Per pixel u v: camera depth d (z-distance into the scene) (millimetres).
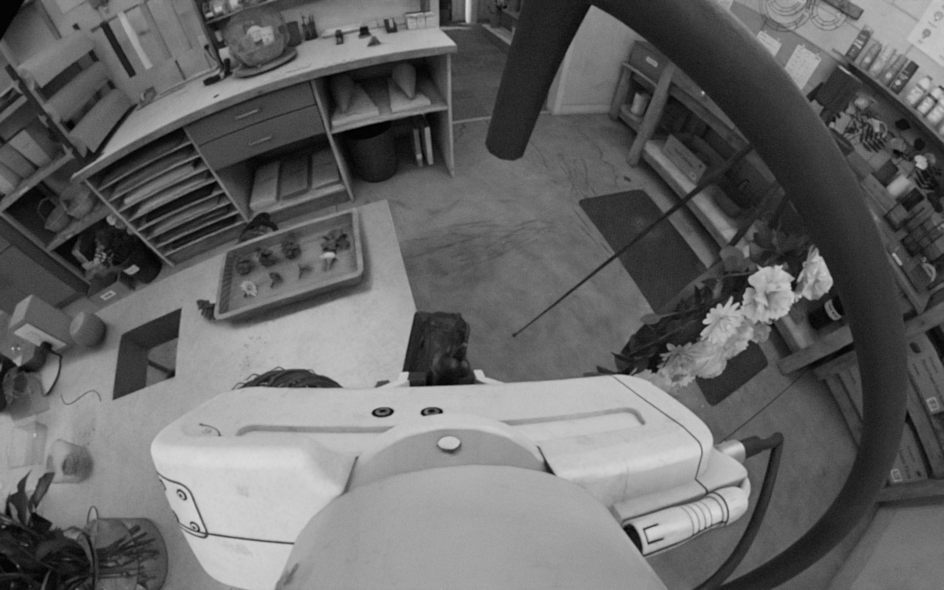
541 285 1667
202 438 61
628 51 2142
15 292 839
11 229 671
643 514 78
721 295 267
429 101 1522
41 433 291
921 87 654
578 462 83
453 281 1629
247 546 60
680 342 328
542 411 115
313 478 62
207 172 1257
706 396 1453
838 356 1411
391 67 1703
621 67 2276
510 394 130
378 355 490
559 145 2308
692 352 304
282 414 97
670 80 1606
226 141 1118
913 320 932
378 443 74
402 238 1733
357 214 581
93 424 341
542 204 1957
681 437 93
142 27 738
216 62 1147
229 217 1539
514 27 2988
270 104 1098
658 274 1776
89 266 1273
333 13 1266
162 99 1003
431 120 2088
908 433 1021
